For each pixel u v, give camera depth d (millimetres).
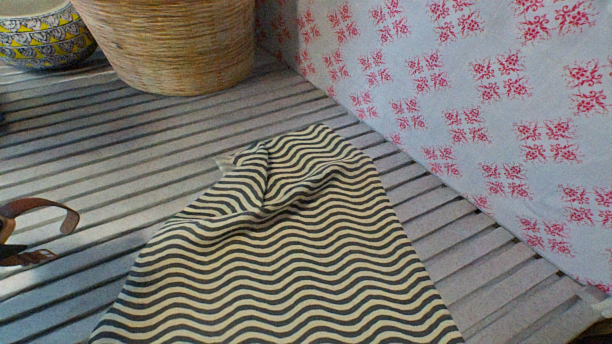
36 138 576
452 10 393
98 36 576
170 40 546
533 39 343
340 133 617
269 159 565
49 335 379
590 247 410
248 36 634
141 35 536
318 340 387
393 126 580
